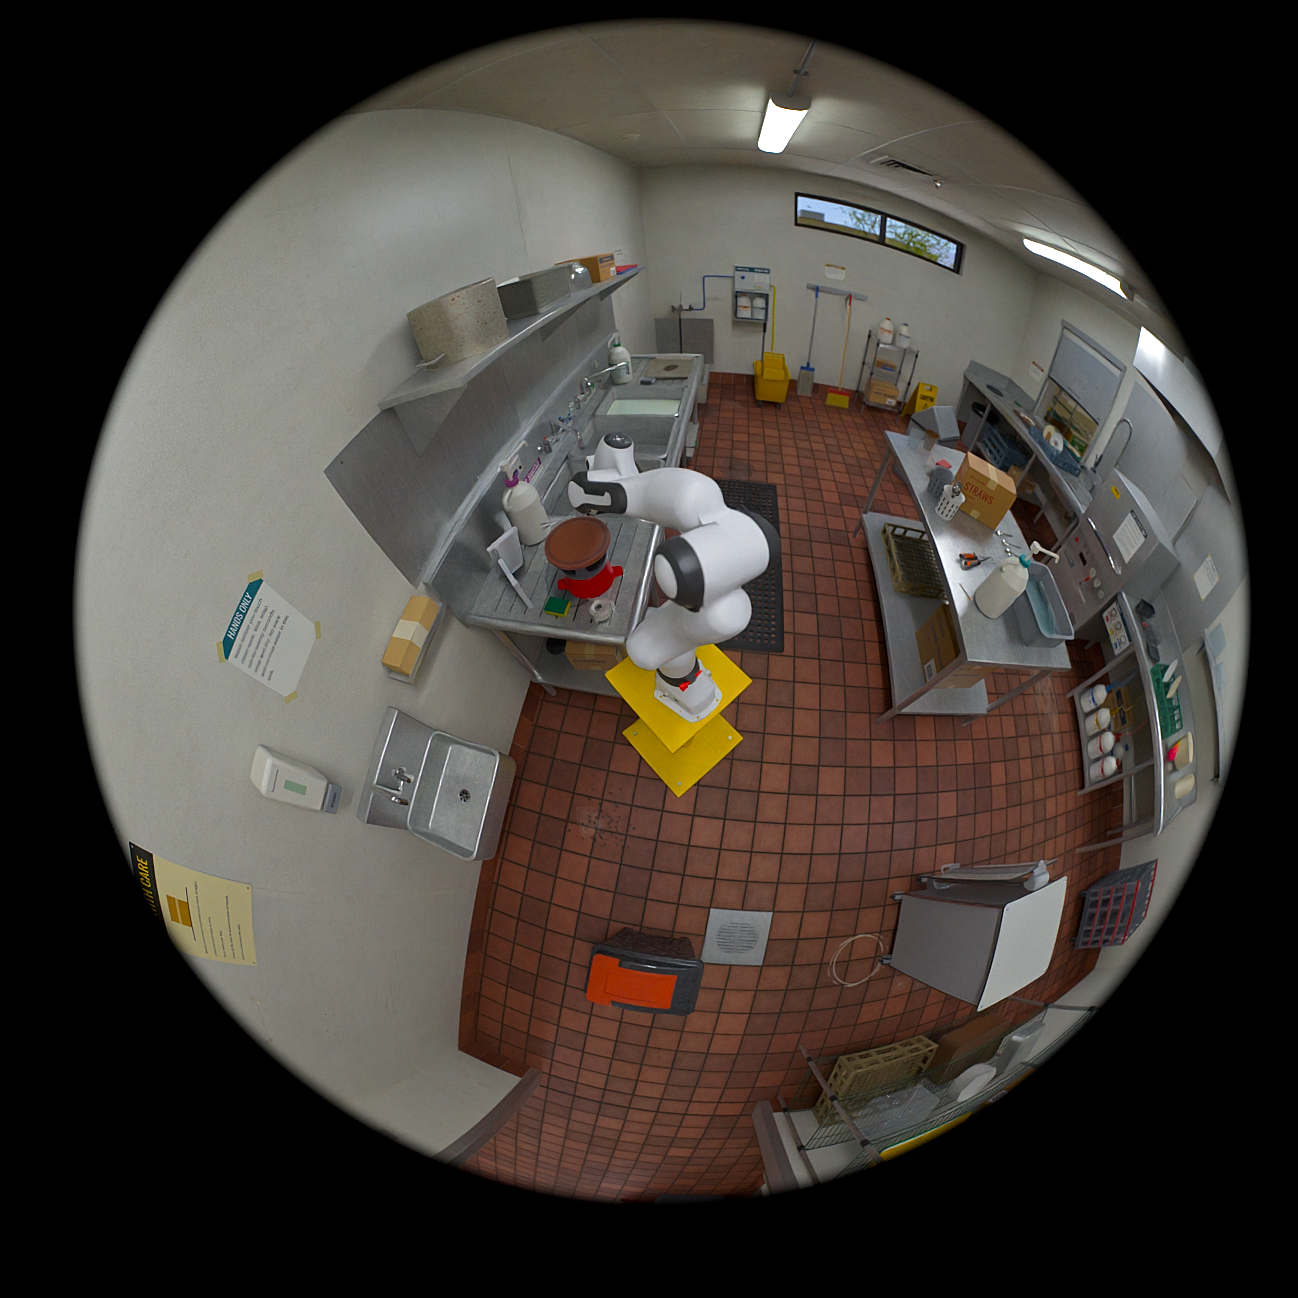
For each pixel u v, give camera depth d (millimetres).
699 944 1266
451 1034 724
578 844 1578
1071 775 1269
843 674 1958
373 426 718
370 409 690
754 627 2156
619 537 1436
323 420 549
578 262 1122
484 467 1289
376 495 797
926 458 1629
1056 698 1605
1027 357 2042
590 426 1992
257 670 459
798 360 3505
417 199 413
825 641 2078
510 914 1358
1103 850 784
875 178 1063
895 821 1475
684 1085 721
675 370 2335
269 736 475
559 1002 1075
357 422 660
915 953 855
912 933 957
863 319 2816
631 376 2255
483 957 1196
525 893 1429
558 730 1912
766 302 2849
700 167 1680
